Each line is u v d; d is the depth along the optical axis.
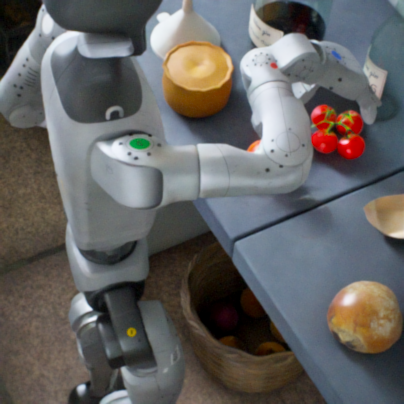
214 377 2.368
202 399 2.358
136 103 1.359
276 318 1.520
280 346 2.372
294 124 1.353
